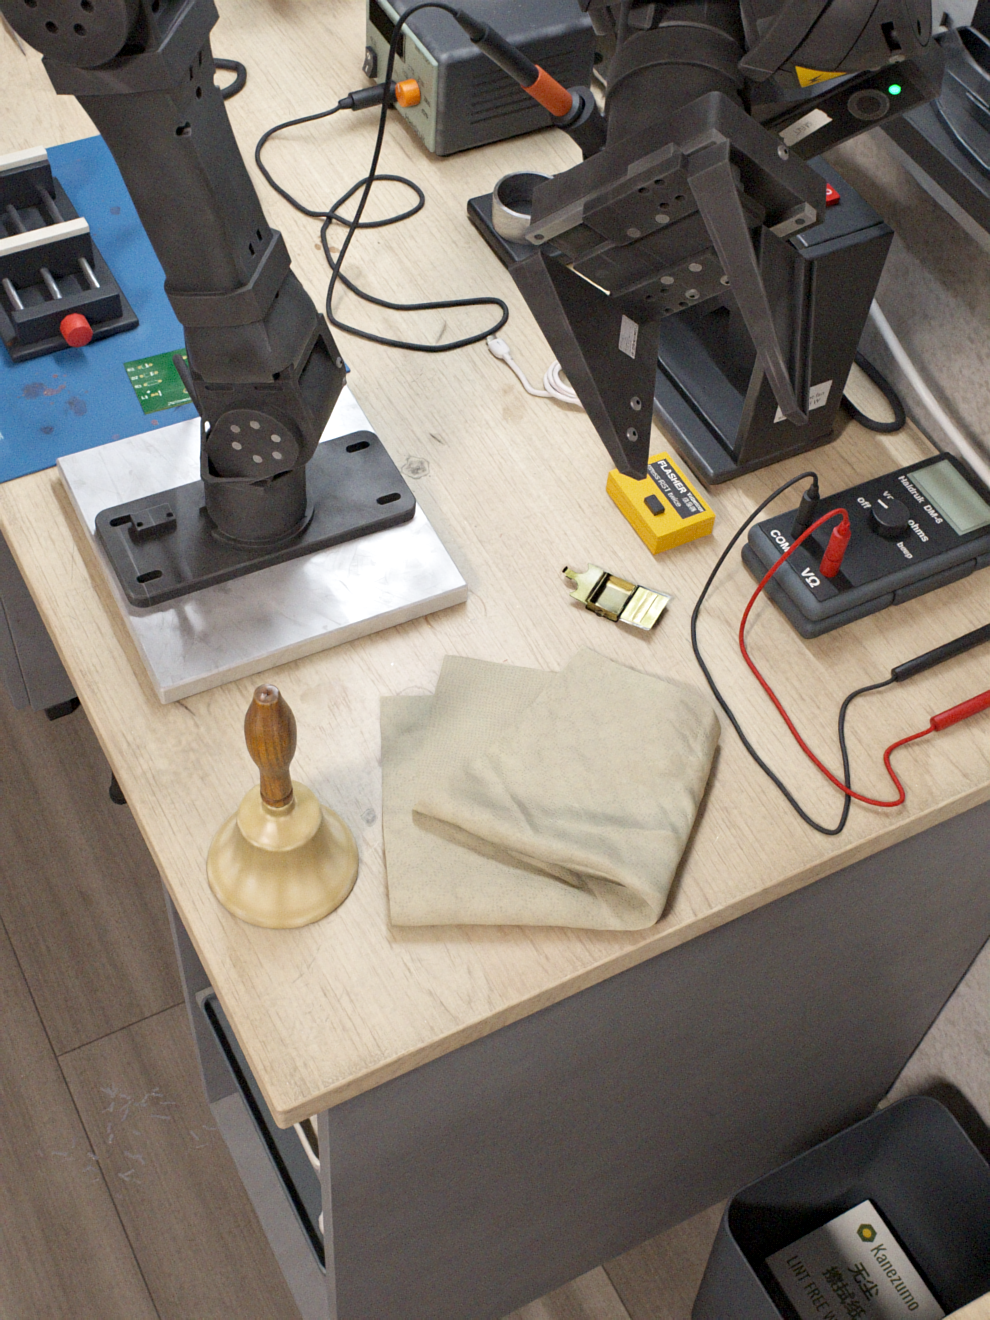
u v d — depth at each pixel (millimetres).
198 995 1382
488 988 882
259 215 864
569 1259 1444
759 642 1028
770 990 1123
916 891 1112
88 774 1832
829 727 994
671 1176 1392
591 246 701
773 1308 1274
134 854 1777
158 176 808
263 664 987
